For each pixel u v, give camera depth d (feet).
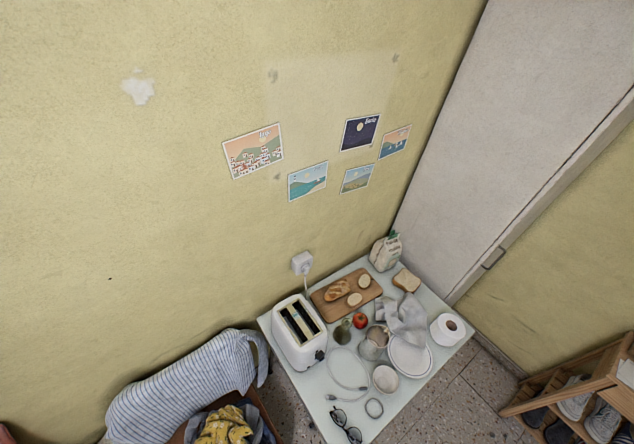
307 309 3.350
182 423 3.664
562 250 4.349
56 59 1.192
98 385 2.767
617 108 2.172
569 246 4.255
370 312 4.041
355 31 1.980
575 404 4.313
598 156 3.627
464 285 4.348
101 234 1.798
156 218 1.967
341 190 3.179
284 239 3.126
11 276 1.636
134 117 1.495
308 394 3.211
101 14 1.188
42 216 1.534
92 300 2.082
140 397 2.720
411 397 3.288
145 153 1.644
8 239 1.508
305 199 2.890
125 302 2.290
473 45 2.786
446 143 3.401
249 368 3.708
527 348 5.473
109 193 1.666
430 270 4.427
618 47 2.046
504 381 5.819
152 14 1.283
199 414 3.421
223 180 2.110
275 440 3.624
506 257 5.117
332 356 3.544
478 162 3.170
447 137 3.362
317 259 3.956
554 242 4.395
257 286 3.423
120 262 2.017
